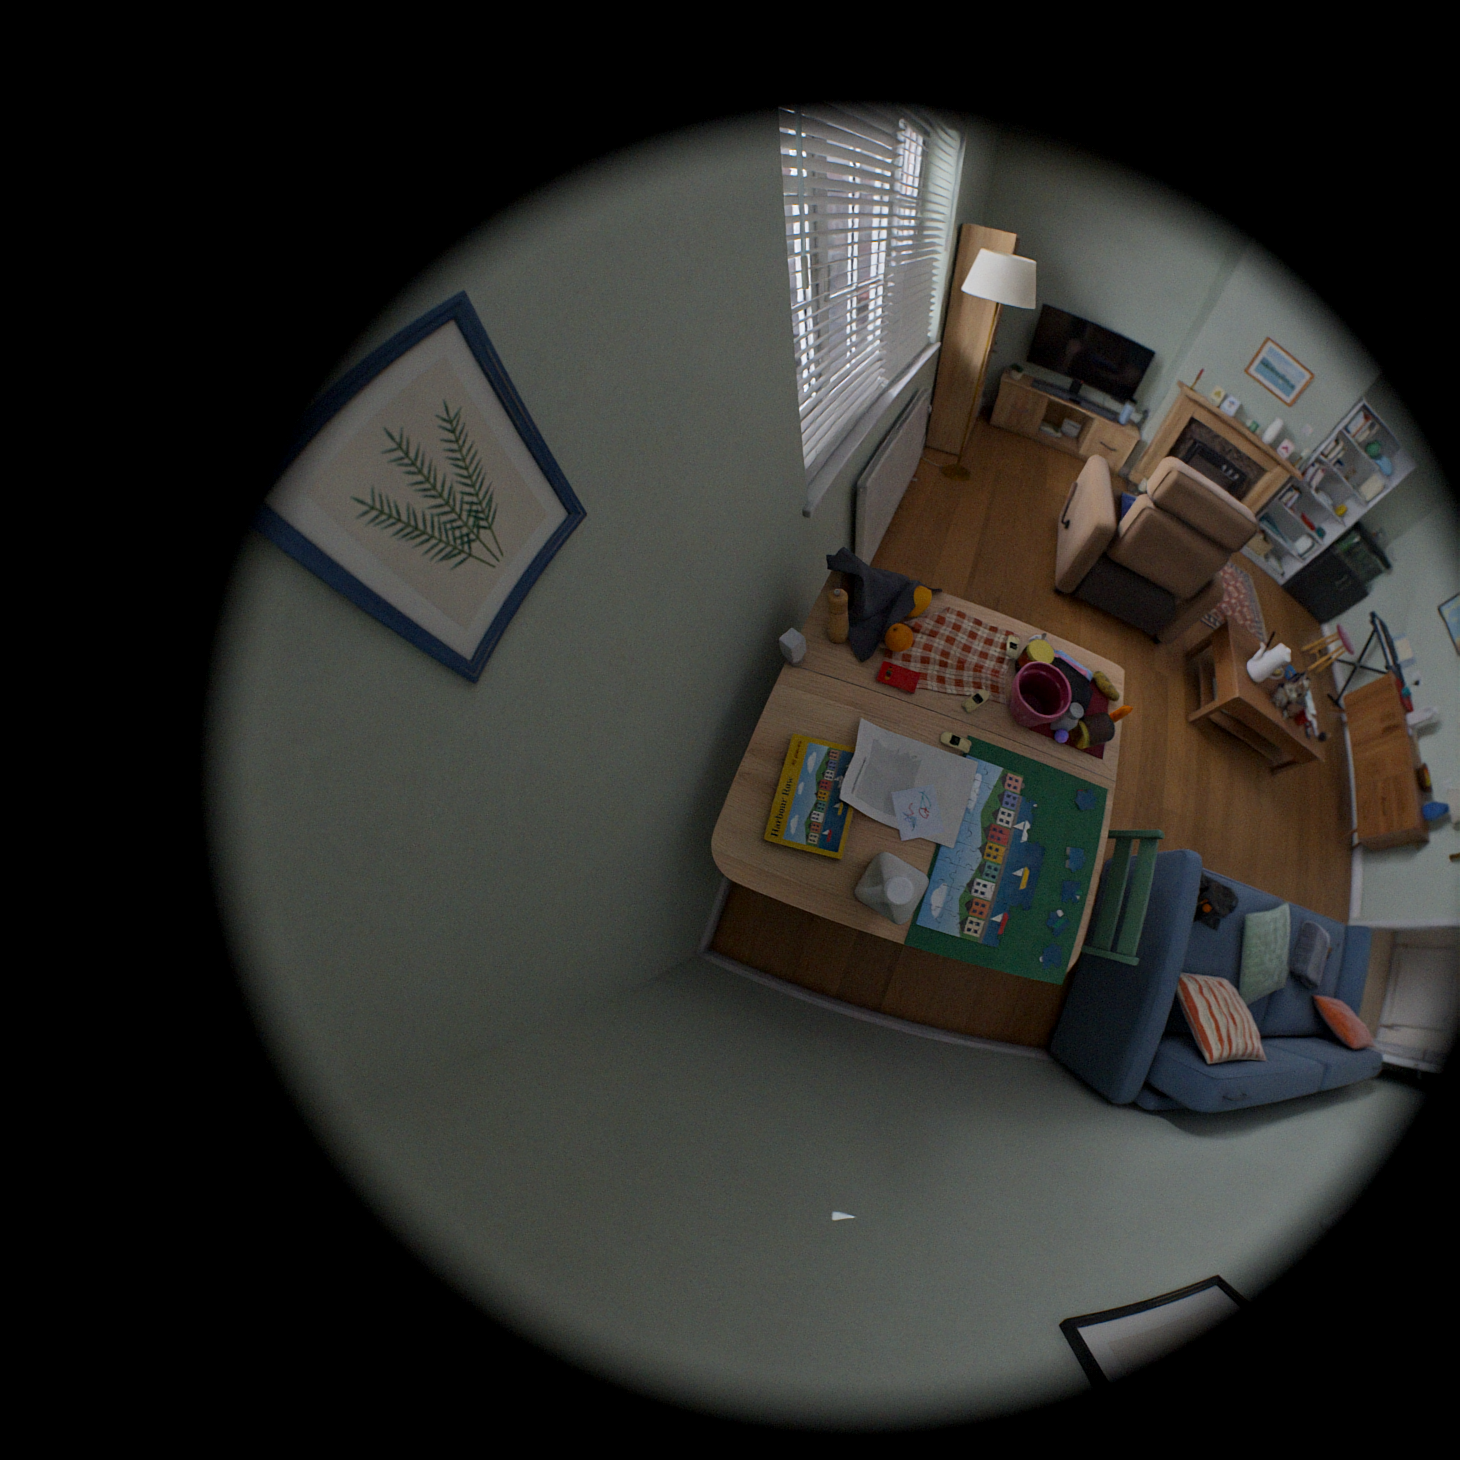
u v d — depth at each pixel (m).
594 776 0.576
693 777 0.962
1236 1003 0.829
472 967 0.349
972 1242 0.321
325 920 0.136
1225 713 1.704
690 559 0.624
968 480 2.206
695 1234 0.251
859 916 0.822
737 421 0.540
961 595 1.930
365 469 0.092
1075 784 0.902
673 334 0.300
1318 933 0.970
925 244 0.753
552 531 0.322
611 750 0.603
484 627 0.287
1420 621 0.960
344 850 0.165
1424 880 0.839
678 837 0.974
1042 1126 0.729
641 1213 0.249
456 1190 0.127
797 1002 1.302
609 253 0.142
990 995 1.448
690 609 0.692
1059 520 1.977
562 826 0.522
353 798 0.174
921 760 0.911
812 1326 0.154
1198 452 1.726
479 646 0.287
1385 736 1.257
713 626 0.803
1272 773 1.728
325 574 0.096
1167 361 1.409
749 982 1.325
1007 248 0.813
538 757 0.438
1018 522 2.111
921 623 0.995
